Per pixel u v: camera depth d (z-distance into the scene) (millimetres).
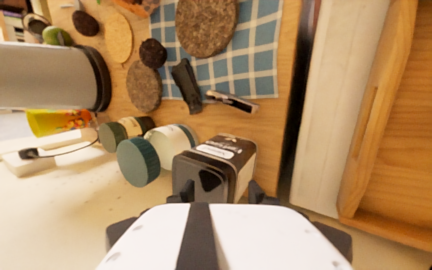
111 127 292
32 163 409
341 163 223
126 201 310
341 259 60
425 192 183
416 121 174
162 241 66
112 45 375
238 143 241
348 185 195
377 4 175
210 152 205
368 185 207
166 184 365
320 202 248
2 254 212
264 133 248
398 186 193
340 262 59
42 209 292
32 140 598
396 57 144
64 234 242
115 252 64
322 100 217
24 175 401
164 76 321
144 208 292
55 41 432
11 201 313
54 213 282
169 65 309
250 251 59
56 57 348
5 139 672
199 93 282
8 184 367
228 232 70
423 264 201
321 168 237
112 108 449
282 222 81
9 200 315
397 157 188
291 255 58
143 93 345
